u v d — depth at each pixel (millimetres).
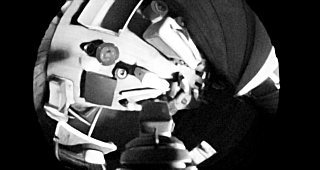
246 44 136
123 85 345
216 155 924
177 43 217
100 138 1391
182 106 765
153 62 376
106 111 1239
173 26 180
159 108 80
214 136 1246
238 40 167
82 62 198
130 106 366
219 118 1315
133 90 369
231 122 1028
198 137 1570
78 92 225
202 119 1669
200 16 208
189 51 259
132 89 380
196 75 654
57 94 110
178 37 207
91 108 915
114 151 1892
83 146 202
